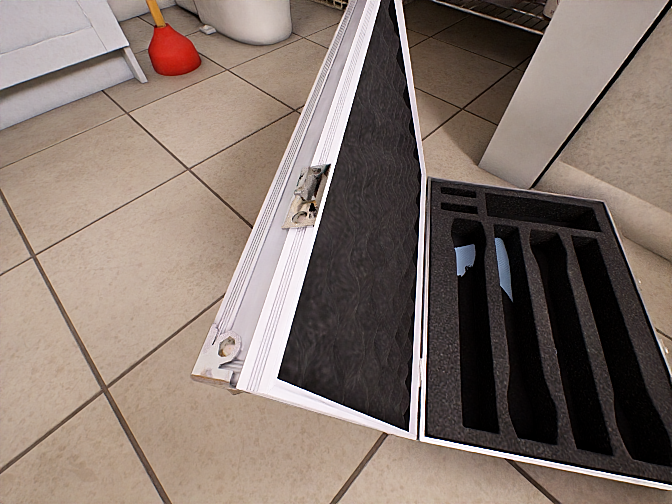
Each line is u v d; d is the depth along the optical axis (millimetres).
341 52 181
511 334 414
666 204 463
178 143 669
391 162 286
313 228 101
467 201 485
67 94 748
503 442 305
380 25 272
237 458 347
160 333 428
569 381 379
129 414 371
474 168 625
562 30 404
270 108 746
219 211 557
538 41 969
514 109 509
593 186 516
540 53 437
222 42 956
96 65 757
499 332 370
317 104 154
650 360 352
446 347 359
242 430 362
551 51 426
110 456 347
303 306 126
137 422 366
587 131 478
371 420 162
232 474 338
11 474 336
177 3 1090
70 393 384
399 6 316
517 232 458
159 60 807
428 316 382
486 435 309
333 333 136
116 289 467
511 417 360
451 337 366
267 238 109
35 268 488
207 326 435
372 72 222
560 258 447
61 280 475
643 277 481
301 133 142
